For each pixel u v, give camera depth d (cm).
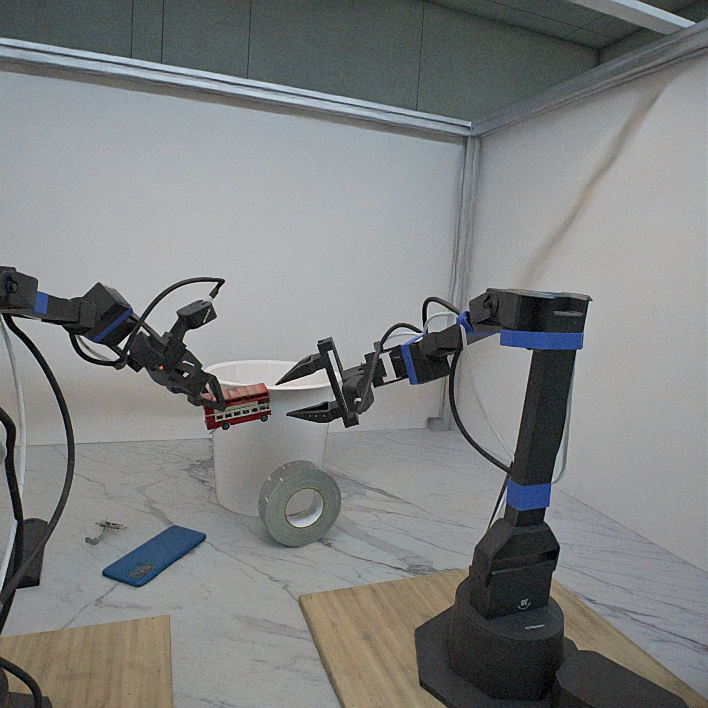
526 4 200.4
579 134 115.8
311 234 142.9
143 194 126.7
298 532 87.9
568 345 52.5
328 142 140.6
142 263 129.1
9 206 117.2
